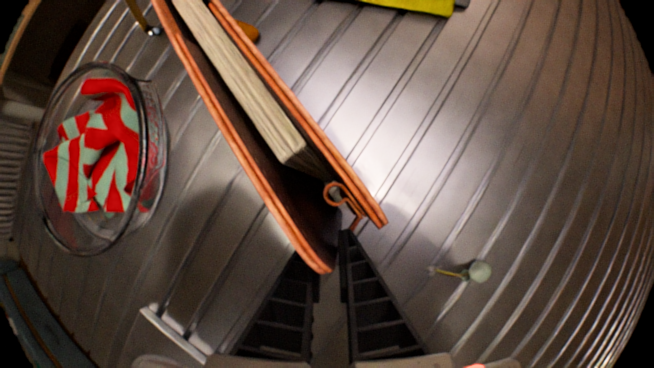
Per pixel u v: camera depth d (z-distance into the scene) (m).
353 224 0.178
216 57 0.093
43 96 1.020
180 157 0.326
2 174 0.814
